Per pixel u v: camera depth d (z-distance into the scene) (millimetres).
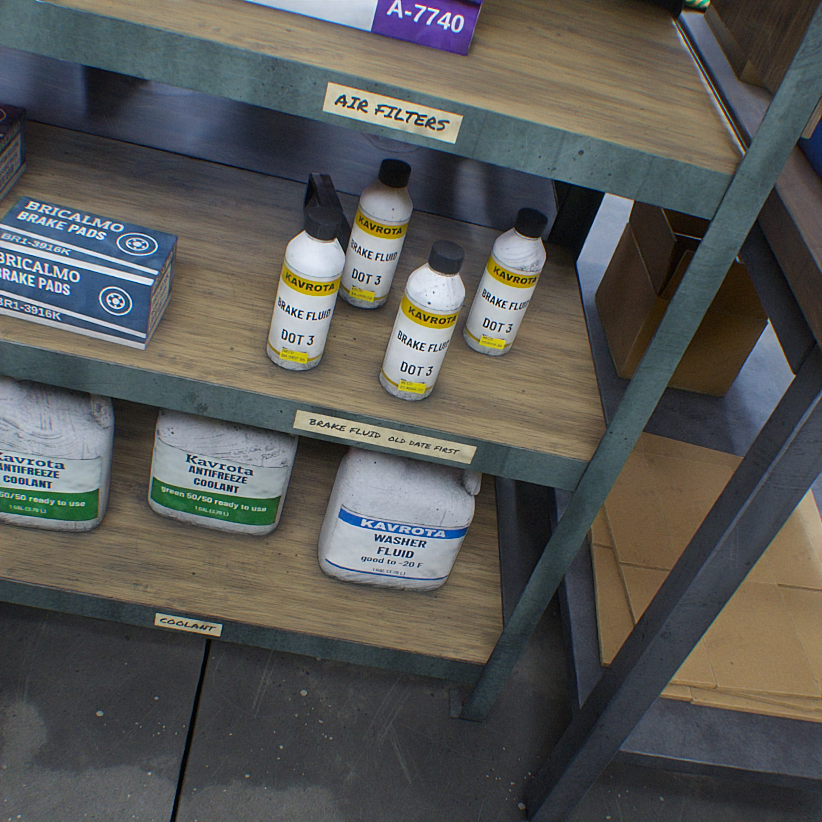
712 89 1061
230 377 1077
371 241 1169
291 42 861
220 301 1172
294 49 851
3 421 1228
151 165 1361
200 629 1336
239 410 1082
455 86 879
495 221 1532
